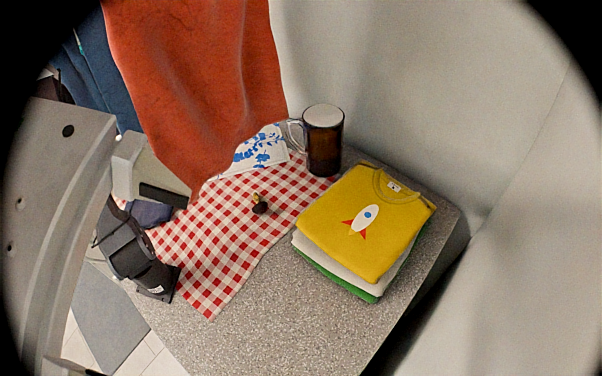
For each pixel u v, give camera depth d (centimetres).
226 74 36.0
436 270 85.7
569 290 10.4
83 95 33.0
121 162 9.5
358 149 72.3
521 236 24.7
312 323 49.2
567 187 16.1
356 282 49.2
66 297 7.6
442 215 59.4
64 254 7.5
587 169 12.7
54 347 6.4
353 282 49.3
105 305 142.9
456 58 37.2
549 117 29.6
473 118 43.8
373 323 48.7
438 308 53.7
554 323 10.4
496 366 14.5
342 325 48.8
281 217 60.3
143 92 27.1
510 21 24.7
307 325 49.0
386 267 46.1
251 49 38.9
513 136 39.8
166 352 131.3
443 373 24.2
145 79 25.9
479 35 30.8
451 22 32.4
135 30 21.0
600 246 8.6
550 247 15.7
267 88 46.1
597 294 7.4
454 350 26.0
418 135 56.2
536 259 17.7
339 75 57.6
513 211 33.7
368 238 49.6
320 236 49.7
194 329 48.8
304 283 53.0
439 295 64.1
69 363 6.4
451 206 60.6
